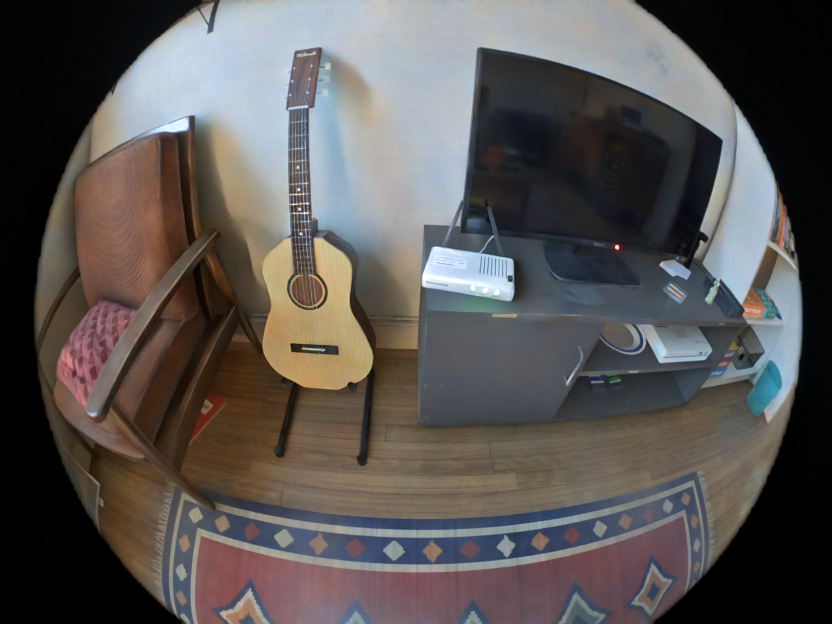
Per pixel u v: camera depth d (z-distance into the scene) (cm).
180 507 72.6
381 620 58.2
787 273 77.8
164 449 60.2
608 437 100.3
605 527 75.8
